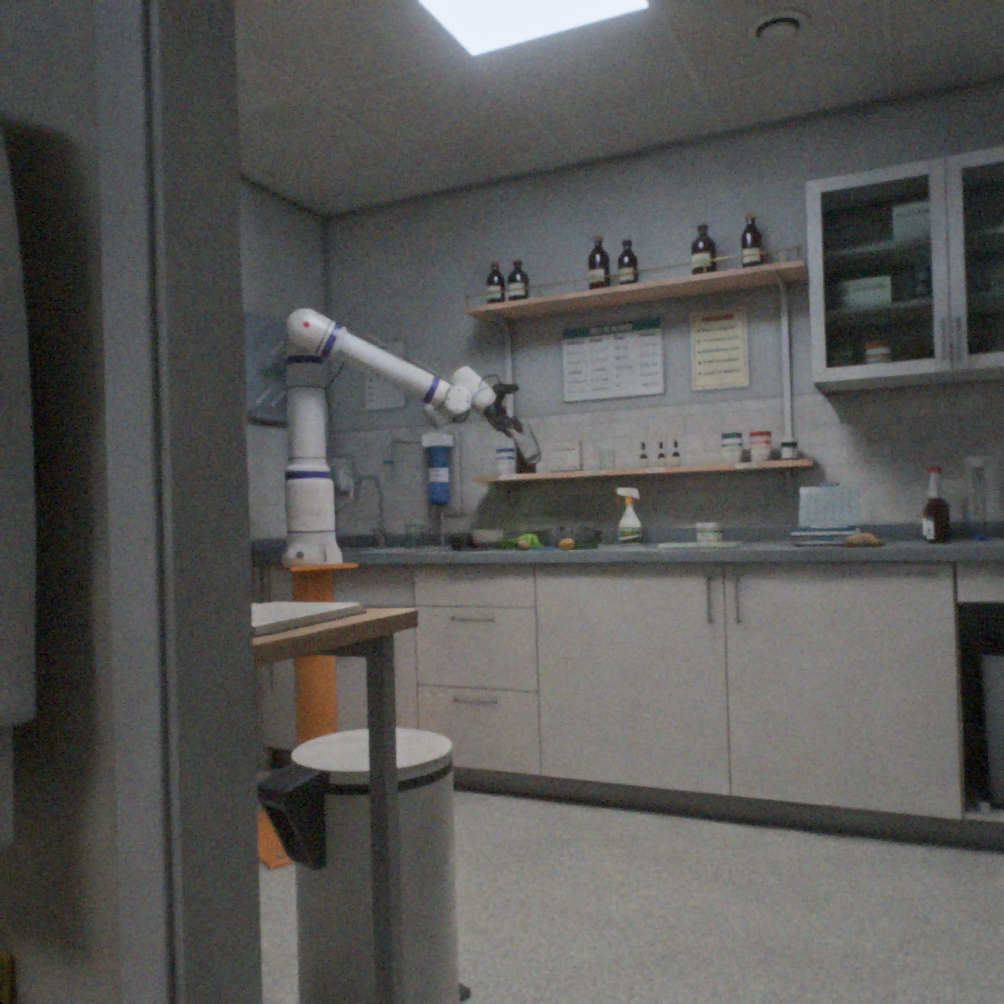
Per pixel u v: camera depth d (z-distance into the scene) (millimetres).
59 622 876
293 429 3106
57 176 873
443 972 1613
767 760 2812
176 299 822
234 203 897
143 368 809
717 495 3459
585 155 3623
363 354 3026
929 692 2614
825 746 2738
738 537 3416
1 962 896
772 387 3381
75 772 867
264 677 3666
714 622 2880
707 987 1904
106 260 829
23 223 894
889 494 3198
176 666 808
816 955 2026
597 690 3051
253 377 3739
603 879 2482
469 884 2475
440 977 1605
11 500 785
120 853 825
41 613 887
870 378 2944
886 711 2664
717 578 2875
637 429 3594
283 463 3908
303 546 2907
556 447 3662
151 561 807
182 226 831
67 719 872
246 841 884
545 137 3439
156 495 808
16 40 897
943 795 2600
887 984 1894
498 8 2529
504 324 3797
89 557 857
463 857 2673
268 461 3817
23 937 901
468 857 2672
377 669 1421
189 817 817
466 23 2601
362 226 4166
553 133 3405
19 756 902
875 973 1940
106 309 829
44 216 881
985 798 2616
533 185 3795
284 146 3449
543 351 3780
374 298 4140
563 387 3732
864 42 2805
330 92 3024
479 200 3905
